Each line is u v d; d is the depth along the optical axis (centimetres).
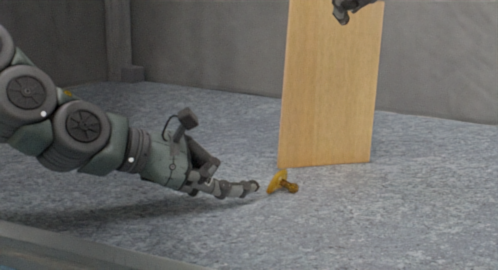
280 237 108.7
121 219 113.5
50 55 191.0
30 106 102.0
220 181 117.5
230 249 104.3
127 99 186.2
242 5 193.0
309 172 136.8
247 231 110.4
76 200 120.4
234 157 144.0
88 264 108.2
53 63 192.1
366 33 139.2
